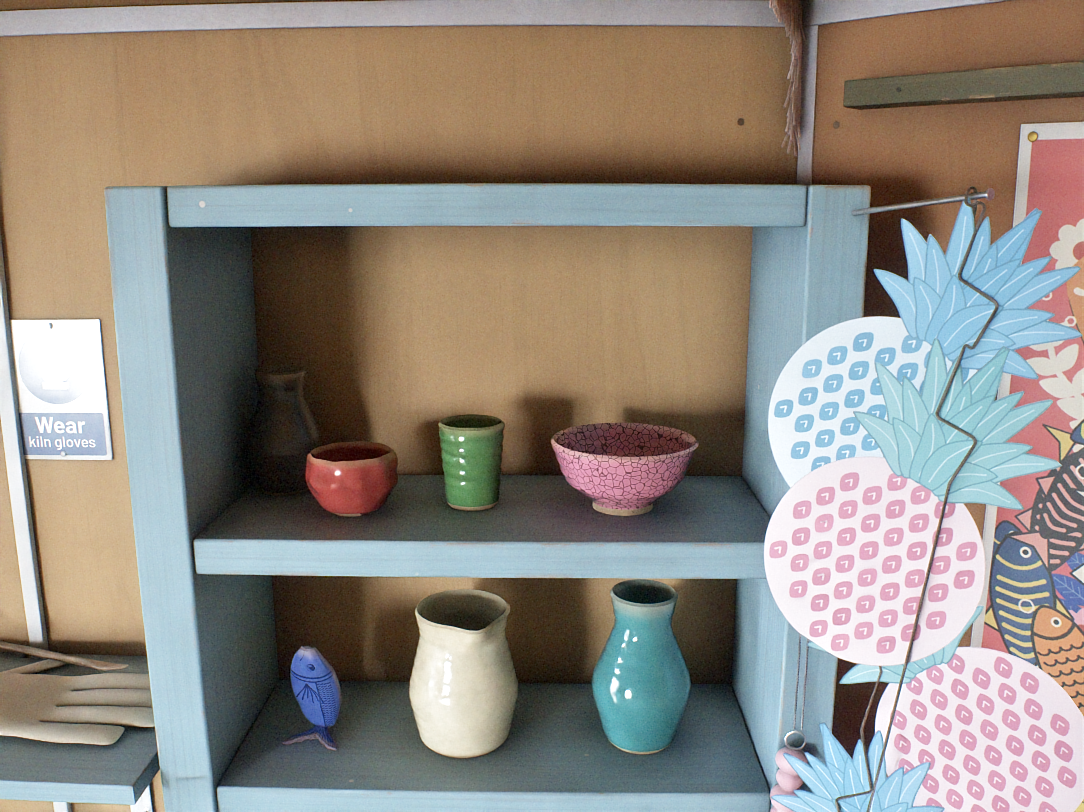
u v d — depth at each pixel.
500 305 0.899
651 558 0.737
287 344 0.909
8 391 0.912
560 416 0.920
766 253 0.816
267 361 0.913
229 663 0.825
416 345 0.908
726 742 0.856
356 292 0.898
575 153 0.869
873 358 0.634
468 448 0.793
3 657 0.964
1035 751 0.651
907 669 0.687
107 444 0.930
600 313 0.899
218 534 0.751
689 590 0.955
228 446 0.825
